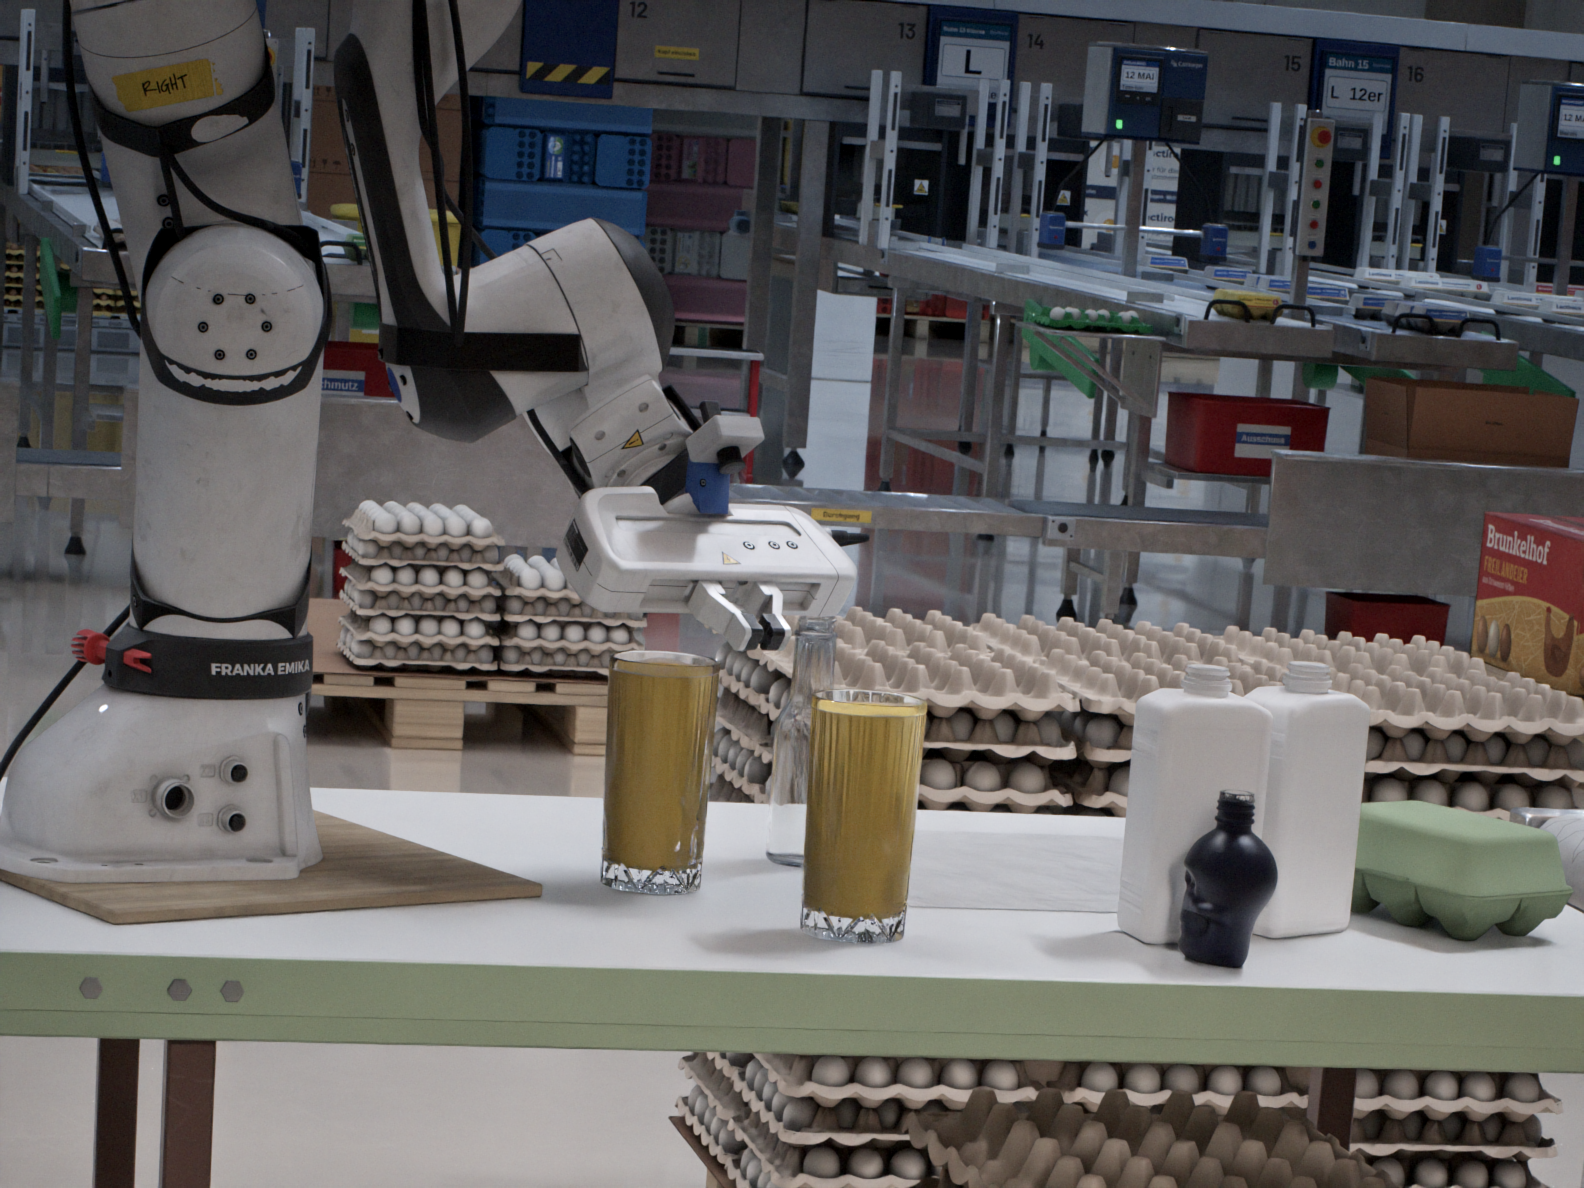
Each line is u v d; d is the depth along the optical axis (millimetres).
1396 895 2861
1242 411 12110
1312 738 2772
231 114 2615
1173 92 13721
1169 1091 4781
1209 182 16360
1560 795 4804
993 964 2647
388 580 8804
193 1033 2512
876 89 15332
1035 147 16060
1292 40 16154
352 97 2712
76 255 11202
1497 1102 4867
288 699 2718
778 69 15777
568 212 20629
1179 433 12228
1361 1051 2674
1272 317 11887
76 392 11652
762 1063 4800
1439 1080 4859
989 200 15272
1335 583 11739
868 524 11439
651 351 2819
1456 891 2814
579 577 2738
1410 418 12087
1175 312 12084
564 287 2764
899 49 15845
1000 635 5070
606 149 20593
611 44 15581
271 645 2693
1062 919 2809
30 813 2674
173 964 2498
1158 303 12489
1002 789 4682
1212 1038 2648
